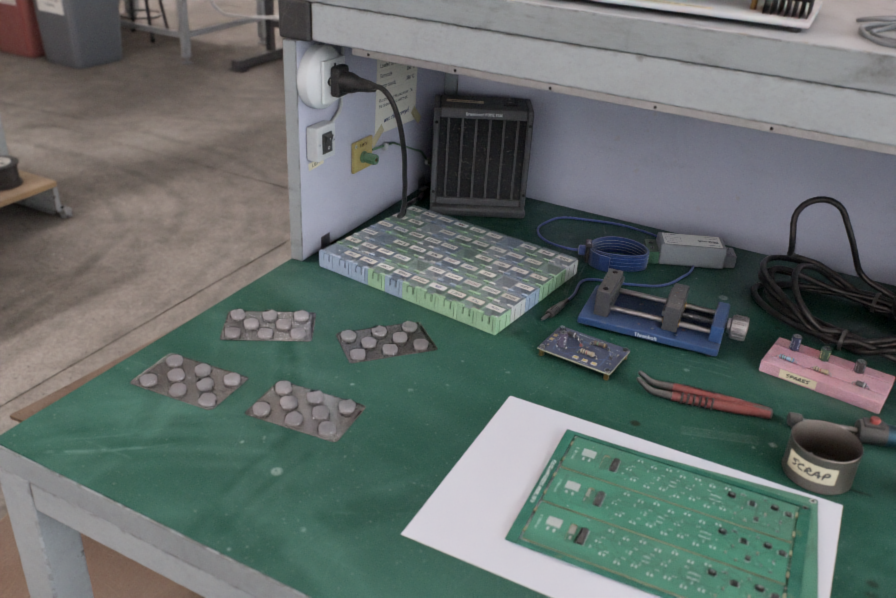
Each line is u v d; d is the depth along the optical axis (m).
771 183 1.084
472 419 0.780
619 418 0.793
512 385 0.831
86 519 0.699
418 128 1.210
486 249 1.051
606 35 0.750
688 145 1.114
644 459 0.735
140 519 0.657
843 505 0.704
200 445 0.729
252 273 2.714
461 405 0.798
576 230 1.161
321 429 0.748
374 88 0.927
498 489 0.699
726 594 0.609
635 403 0.815
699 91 0.734
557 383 0.838
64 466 0.698
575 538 0.649
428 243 1.073
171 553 0.656
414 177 1.240
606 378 0.846
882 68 0.661
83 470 0.694
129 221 3.007
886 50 0.665
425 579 0.612
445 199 1.184
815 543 0.660
